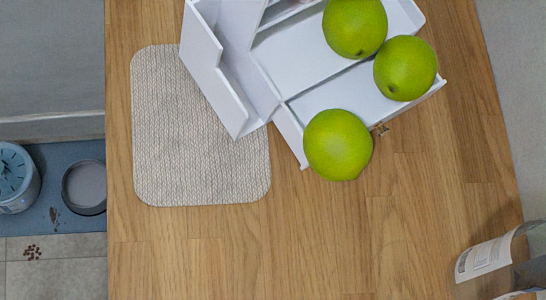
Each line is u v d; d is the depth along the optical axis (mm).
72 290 1513
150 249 582
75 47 1192
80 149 1589
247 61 542
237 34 527
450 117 588
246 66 550
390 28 553
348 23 492
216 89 556
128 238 586
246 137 596
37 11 1060
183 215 587
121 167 603
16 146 1483
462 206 568
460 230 563
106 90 623
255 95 570
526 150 551
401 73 511
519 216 561
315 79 546
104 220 1542
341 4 495
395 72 513
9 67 1256
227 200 583
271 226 578
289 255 571
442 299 551
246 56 537
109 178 601
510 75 566
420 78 511
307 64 548
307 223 576
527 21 520
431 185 575
